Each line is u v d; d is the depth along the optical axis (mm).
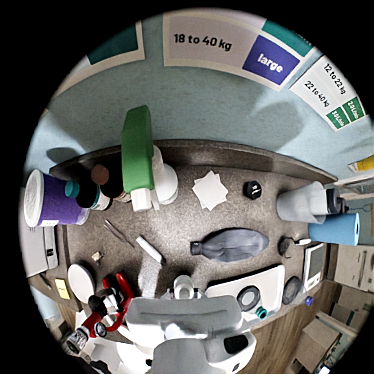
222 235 310
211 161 307
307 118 135
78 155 177
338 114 86
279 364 1541
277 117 156
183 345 88
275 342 1464
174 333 133
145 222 301
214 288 329
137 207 83
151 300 180
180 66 81
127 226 291
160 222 309
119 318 201
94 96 77
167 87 108
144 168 82
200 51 62
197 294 234
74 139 127
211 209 331
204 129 207
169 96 123
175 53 62
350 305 1272
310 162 301
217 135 227
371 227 790
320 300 1770
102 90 75
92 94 72
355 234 203
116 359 268
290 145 235
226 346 93
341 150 178
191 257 323
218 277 336
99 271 264
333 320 1232
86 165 203
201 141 234
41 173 85
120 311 203
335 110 83
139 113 85
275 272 374
